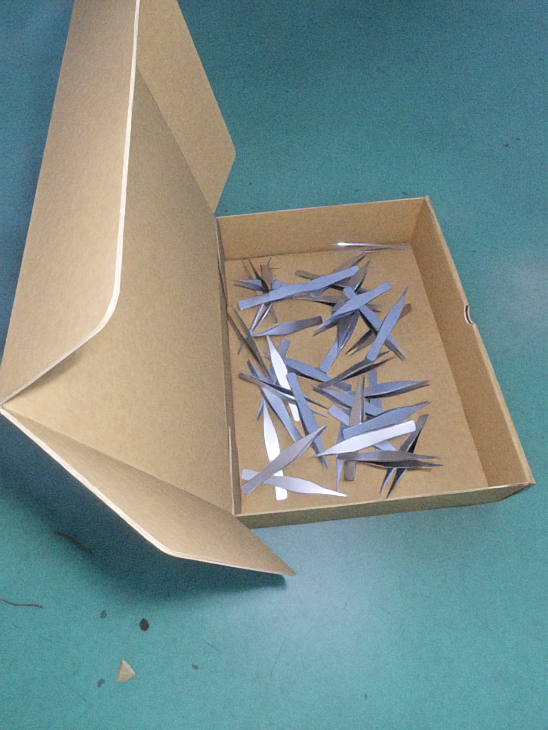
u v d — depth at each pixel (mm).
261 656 375
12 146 693
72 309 135
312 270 557
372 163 644
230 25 829
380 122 685
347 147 662
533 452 445
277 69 759
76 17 262
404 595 392
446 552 406
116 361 236
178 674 372
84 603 399
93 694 368
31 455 464
